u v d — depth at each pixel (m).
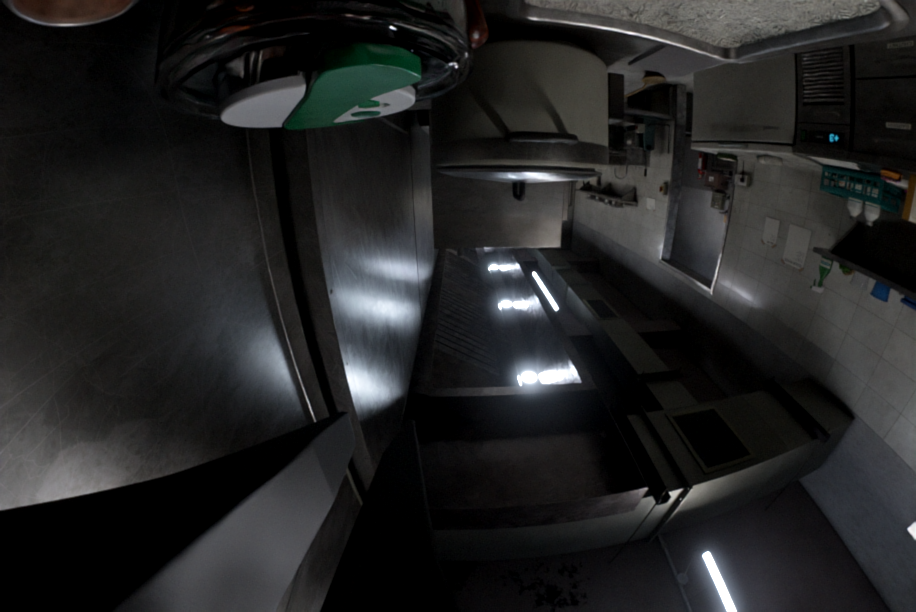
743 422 1.222
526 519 0.923
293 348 0.483
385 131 0.905
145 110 0.175
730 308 2.282
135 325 0.192
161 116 0.196
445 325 2.159
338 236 0.564
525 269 2.990
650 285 3.683
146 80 0.165
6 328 0.075
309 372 0.535
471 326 2.353
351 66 0.116
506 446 1.303
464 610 1.096
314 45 0.131
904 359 0.667
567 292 3.801
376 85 0.153
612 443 1.185
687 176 5.326
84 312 0.140
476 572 1.282
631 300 4.196
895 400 0.691
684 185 5.470
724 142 1.479
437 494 1.089
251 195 0.365
